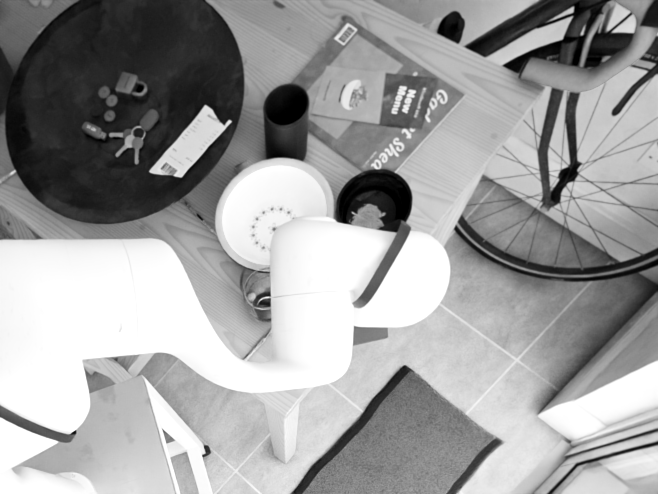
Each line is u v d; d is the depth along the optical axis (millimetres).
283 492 1574
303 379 405
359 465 1535
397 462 1514
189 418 1658
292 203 885
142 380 922
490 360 1503
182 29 905
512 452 1464
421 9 1347
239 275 896
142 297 334
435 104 859
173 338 363
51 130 945
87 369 1693
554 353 1473
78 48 945
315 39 918
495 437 1472
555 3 891
